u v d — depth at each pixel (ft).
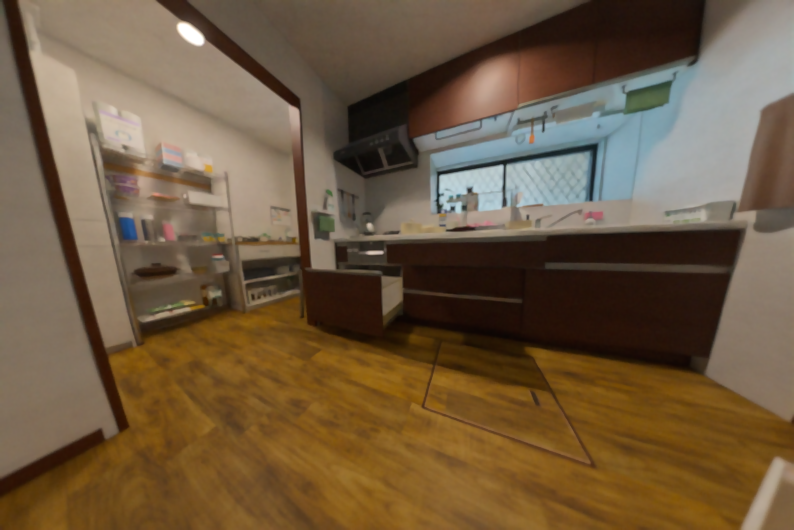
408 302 4.973
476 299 4.209
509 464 1.748
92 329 1.913
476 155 6.174
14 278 1.542
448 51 4.330
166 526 1.346
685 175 3.085
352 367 3.372
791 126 1.903
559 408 2.336
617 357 3.311
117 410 2.067
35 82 1.580
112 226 3.749
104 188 3.635
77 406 1.835
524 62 3.873
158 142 5.070
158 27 3.561
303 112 4.504
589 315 3.303
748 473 1.533
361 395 2.707
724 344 2.528
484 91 4.286
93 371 1.927
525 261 2.839
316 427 2.200
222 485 1.614
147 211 4.948
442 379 3.003
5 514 1.375
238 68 4.550
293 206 9.478
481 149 5.769
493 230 3.997
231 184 6.864
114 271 3.755
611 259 3.065
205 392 2.739
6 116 1.484
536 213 5.061
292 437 2.074
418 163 6.336
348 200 6.308
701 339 2.699
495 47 4.057
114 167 4.389
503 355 3.585
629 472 1.613
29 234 1.598
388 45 4.172
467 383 2.887
